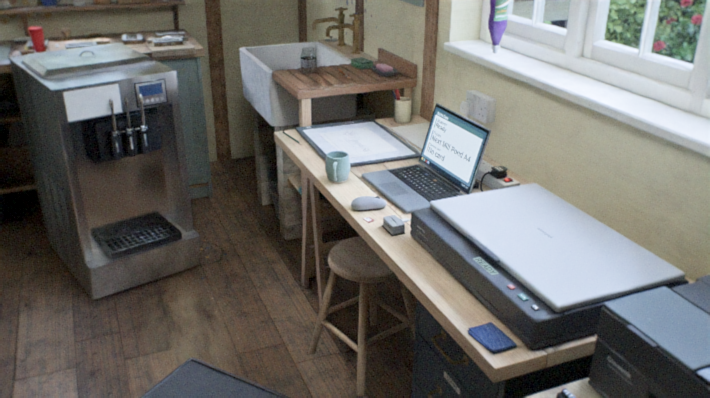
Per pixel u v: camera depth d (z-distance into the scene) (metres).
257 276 3.142
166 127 2.960
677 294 1.406
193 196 3.926
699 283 1.439
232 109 4.382
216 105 4.323
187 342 2.682
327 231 3.539
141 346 2.658
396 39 3.064
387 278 2.302
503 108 2.367
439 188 2.187
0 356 2.598
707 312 1.343
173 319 2.826
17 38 3.673
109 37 3.798
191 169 3.815
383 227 1.967
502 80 2.345
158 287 3.053
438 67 2.748
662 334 1.273
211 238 3.484
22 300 2.953
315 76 2.958
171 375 1.847
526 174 2.302
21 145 3.524
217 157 4.464
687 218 1.696
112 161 2.862
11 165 3.548
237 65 4.281
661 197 1.764
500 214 1.819
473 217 1.802
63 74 2.692
